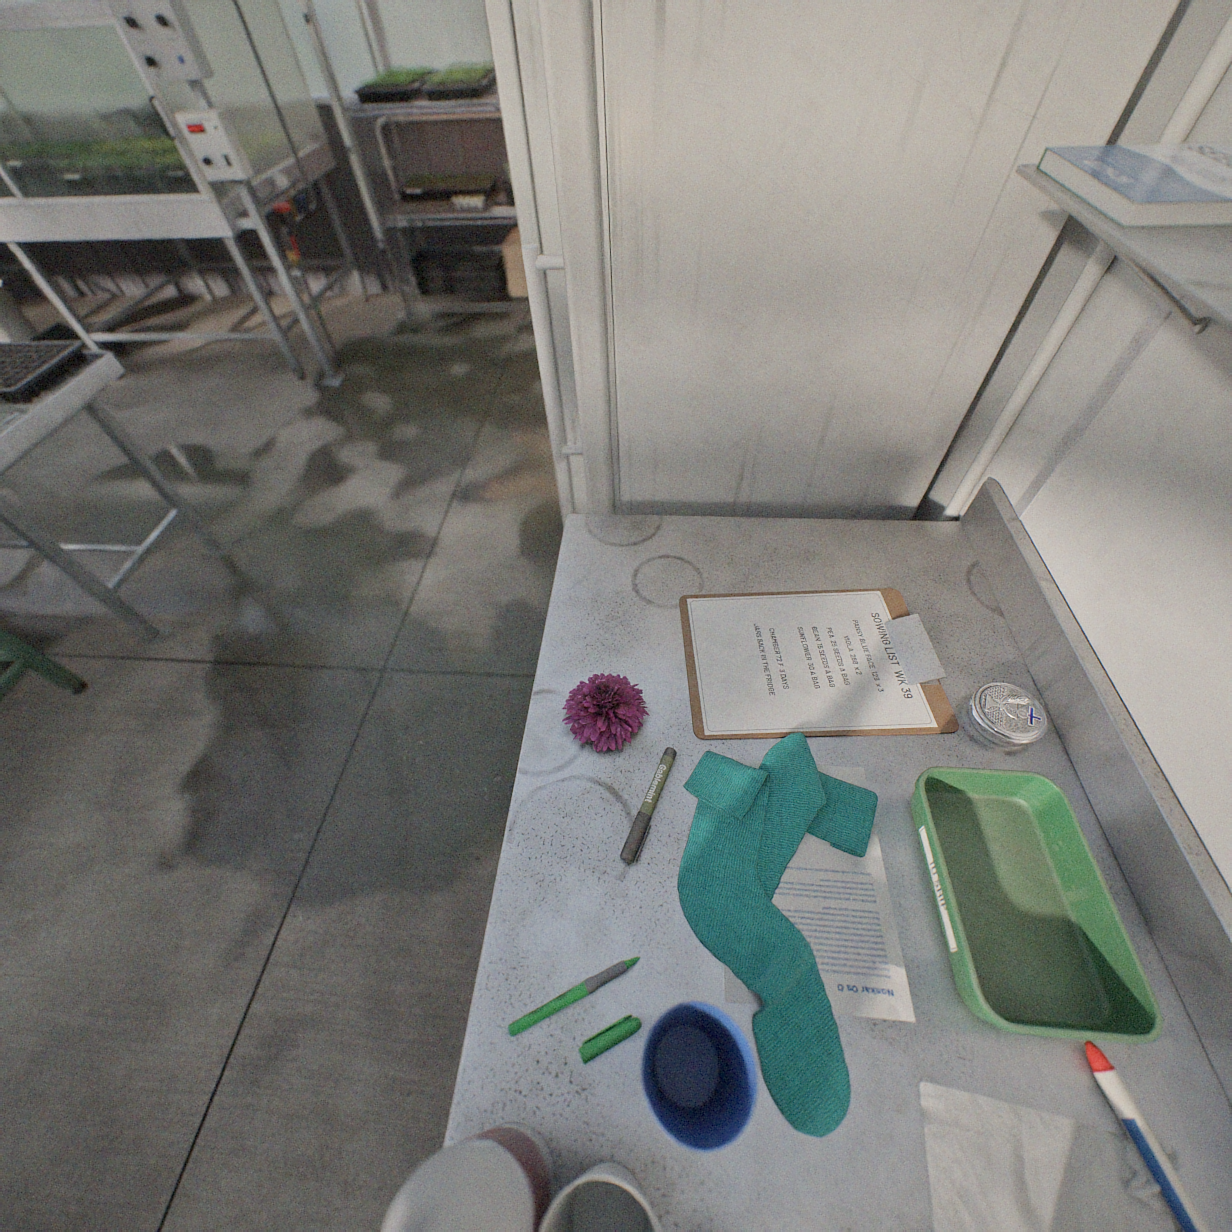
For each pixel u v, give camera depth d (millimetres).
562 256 732
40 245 3717
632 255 688
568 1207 400
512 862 576
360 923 1353
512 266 3144
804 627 746
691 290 715
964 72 540
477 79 2529
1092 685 592
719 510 1005
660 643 744
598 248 688
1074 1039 469
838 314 724
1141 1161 420
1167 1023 473
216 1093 1162
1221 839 477
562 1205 373
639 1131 444
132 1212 1057
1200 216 370
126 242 3661
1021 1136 432
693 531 879
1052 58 528
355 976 1284
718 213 647
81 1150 1115
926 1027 478
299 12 2772
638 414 863
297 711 1736
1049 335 681
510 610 1960
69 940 1355
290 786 1581
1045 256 656
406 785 1569
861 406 824
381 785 1572
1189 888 478
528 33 1014
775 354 772
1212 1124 433
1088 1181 416
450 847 1457
